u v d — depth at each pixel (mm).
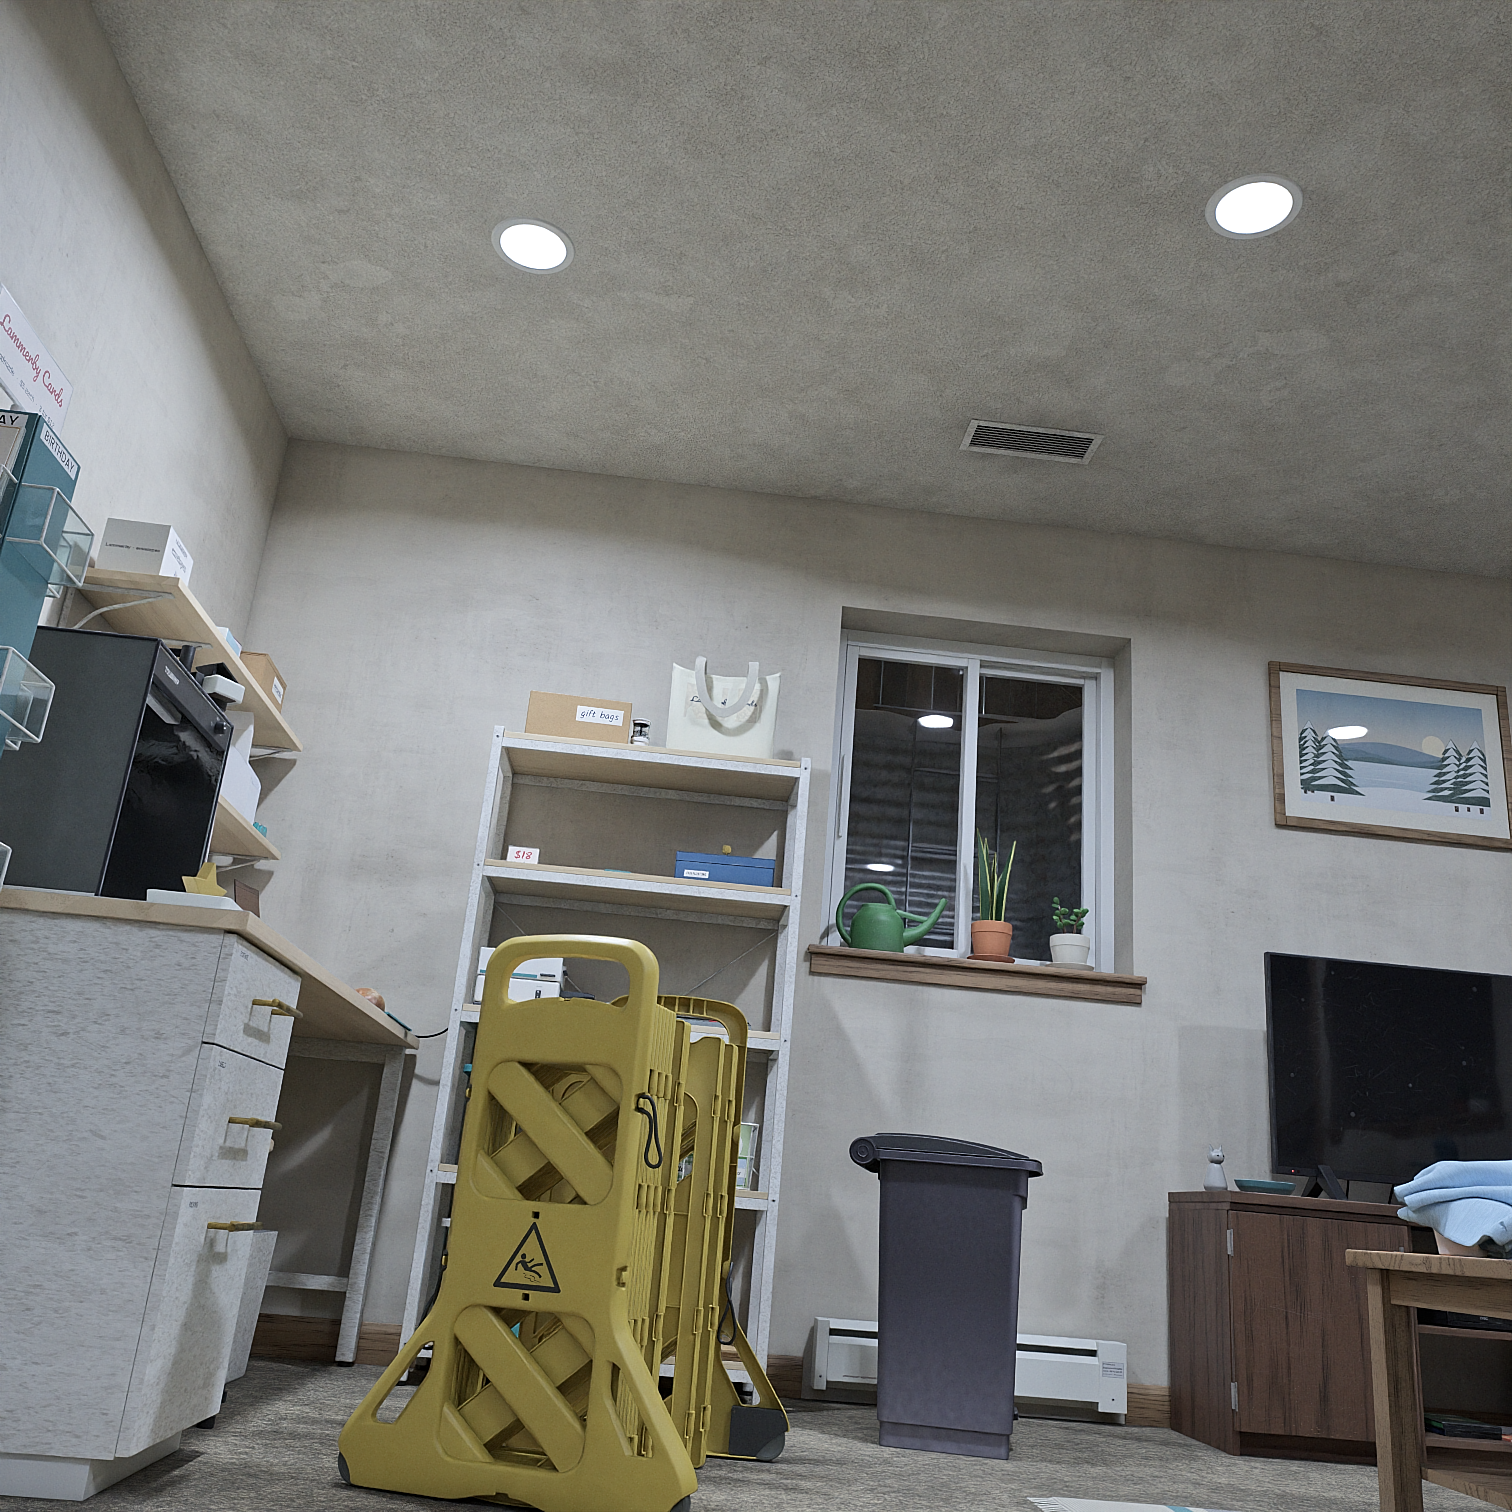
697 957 3597
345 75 2650
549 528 3953
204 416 3306
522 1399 1905
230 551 3586
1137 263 2973
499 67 2600
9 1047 1867
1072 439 3645
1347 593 4111
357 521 3908
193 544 3322
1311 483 3756
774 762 3436
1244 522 3985
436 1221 3338
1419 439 3515
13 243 2352
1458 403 3356
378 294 3296
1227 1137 3567
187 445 3219
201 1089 1873
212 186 2981
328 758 3681
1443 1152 3411
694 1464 2278
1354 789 3899
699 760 3420
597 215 2969
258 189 2978
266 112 2760
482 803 3678
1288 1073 3441
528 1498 1849
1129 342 3235
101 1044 1879
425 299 3300
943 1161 2794
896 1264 2759
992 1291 2718
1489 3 2295
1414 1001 3529
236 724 3305
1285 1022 3482
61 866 1947
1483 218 2762
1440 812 3899
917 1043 3574
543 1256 1954
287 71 2653
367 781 3670
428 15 2498
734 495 4038
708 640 3885
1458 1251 2019
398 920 3560
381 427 3877
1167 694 3954
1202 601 4060
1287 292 3022
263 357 3592
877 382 3472
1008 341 3269
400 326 3412
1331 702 3980
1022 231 2907
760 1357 2996
